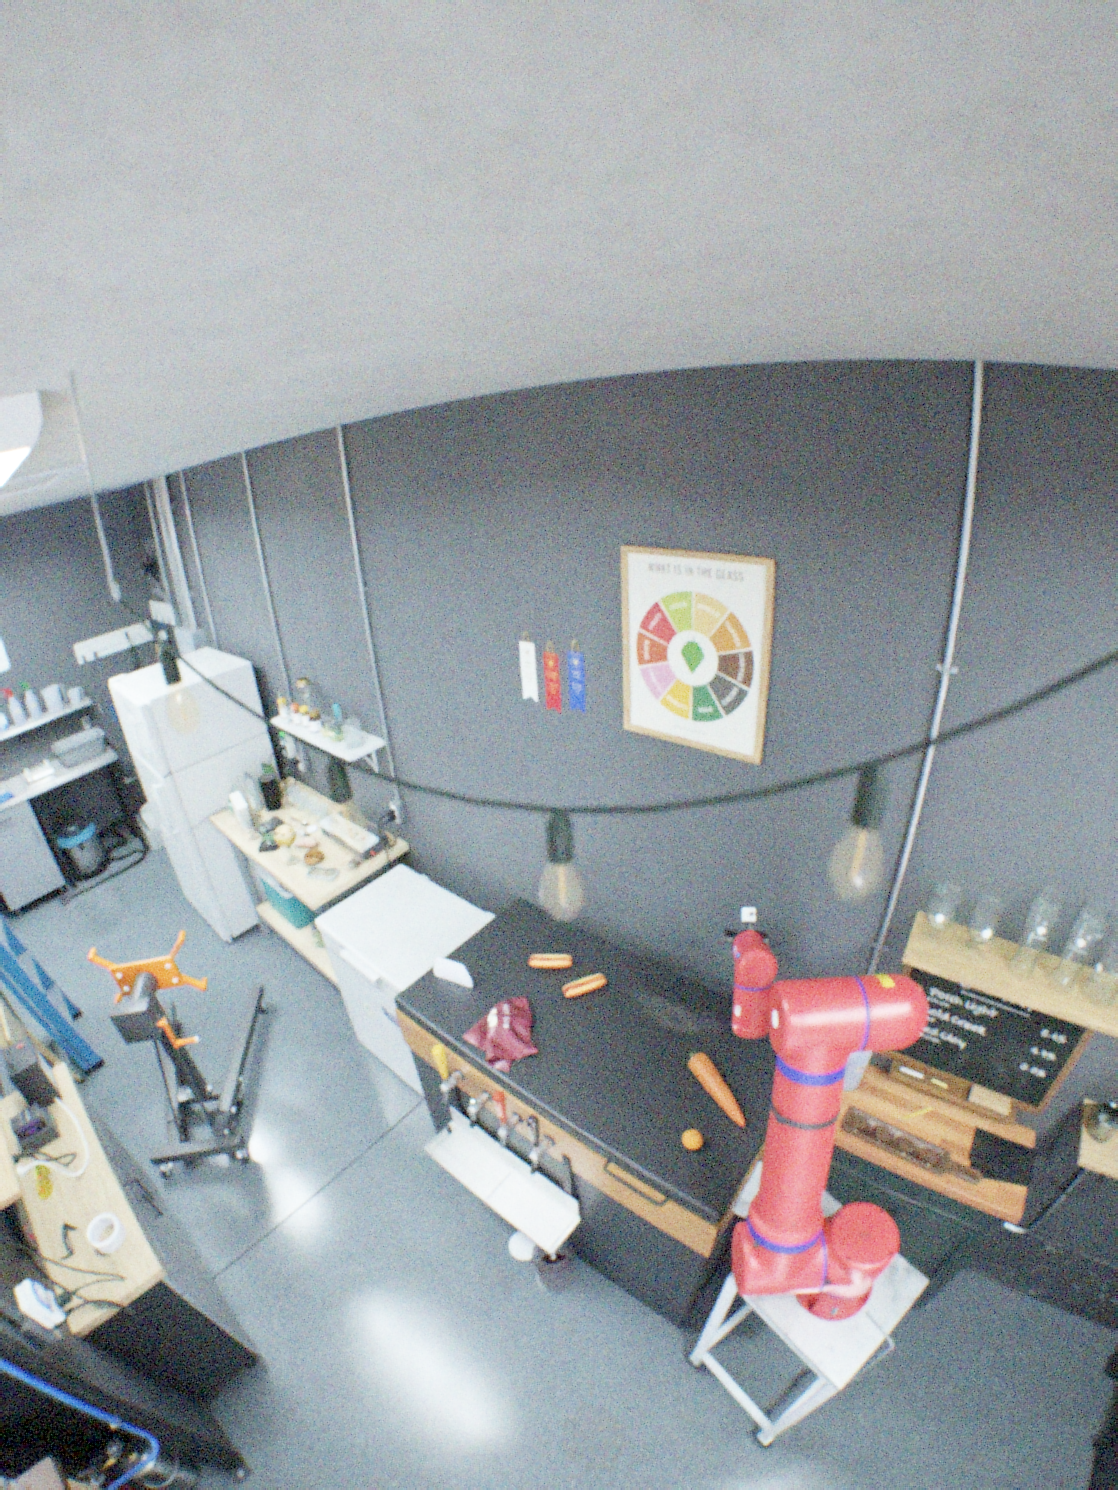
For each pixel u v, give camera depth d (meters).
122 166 0.221
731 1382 1.388
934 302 0.591
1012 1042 1.347
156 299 0.437
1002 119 0.201
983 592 1.108
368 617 2.562
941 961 1.278
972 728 0.379
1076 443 0.886
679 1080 1.616
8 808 3.691
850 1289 0.985
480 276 0.546
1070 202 0.269
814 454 1.239
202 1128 2.491
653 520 1.567
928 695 1.262
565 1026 1.830
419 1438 1.404
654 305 0.709
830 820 1.537
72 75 0.144
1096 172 0.222
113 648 4.475
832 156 0.279
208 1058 2.870
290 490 2.641
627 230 0.433
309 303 0.558
